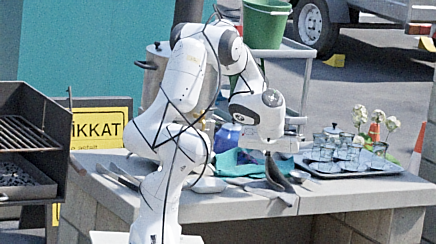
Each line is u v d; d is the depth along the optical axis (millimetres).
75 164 3693
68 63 6272
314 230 4860
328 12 10292
